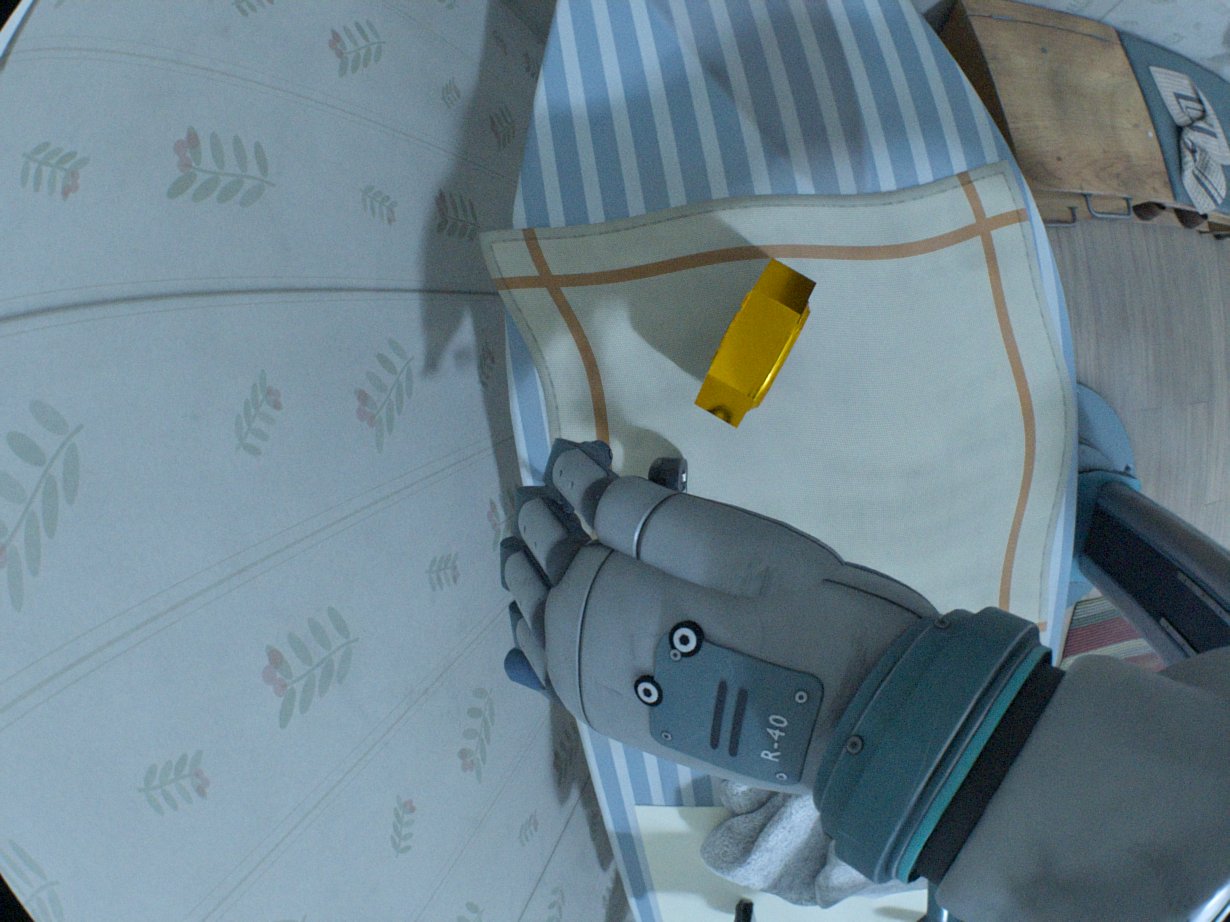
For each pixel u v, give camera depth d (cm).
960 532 30.9
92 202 14.2
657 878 42.6
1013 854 6.1
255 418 25.4
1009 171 25.6
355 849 25.6
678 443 34.0
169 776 15.7
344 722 28.2
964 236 27.4
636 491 14.6
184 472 20.6
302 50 26.5
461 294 47.3
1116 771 5.4
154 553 18.3
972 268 27.7
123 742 14.0
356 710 29.4
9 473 10.9
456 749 38.3
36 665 10.6
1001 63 53.6
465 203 48.6
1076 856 5.0
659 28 28.7
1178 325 86.0
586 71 30.3
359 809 27.1
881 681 9.9
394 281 38.1
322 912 21.0
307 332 29.5
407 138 39.5
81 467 14.8
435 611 39.2
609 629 14.0
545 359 34.8
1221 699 5.0
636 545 14.2
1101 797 5.3
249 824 19.2
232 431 23.8
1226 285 77.1
